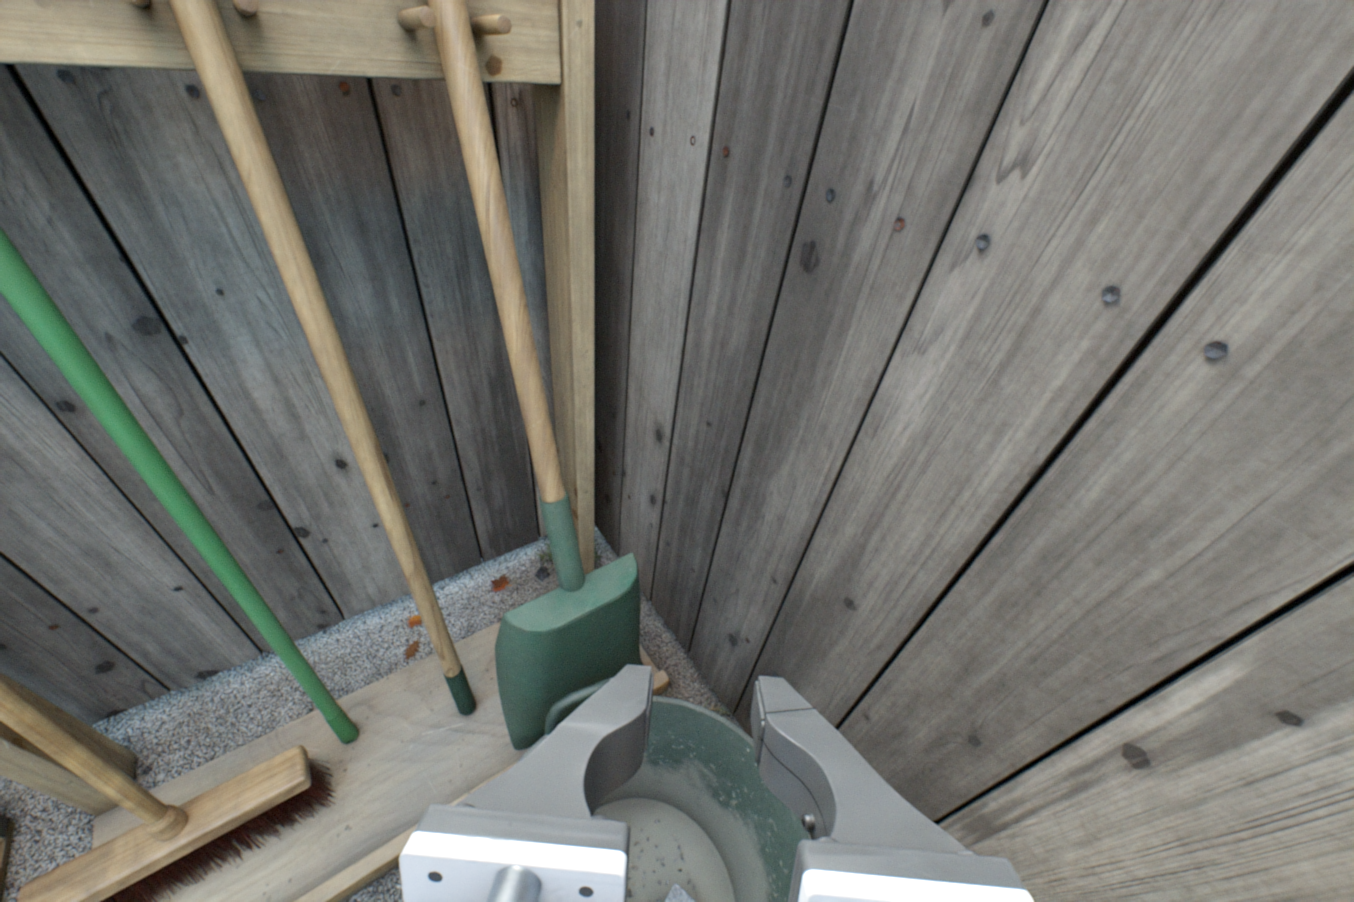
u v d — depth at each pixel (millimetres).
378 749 897
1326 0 224
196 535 572
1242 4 242
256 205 448
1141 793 396
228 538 797
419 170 654
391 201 658
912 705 570
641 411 879
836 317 487
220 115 410
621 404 936
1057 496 378
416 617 1106
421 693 974
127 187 520
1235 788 344
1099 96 292
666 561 994
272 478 780
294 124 563
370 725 924
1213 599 321
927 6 346
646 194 671
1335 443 261
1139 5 269
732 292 595
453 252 736
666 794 873
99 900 660
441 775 877
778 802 683
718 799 801
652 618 1166
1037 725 450
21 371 556
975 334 389
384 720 933
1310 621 289
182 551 769
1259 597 303
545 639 702
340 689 984
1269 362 271
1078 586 385
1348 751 293
